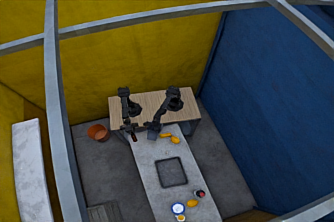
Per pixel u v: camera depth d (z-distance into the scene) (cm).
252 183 224.9
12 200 117.1
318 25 78.6
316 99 97.9
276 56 115.4
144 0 119.8
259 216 190.0
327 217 109.6
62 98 5.6
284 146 140.2
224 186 241.6
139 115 198.8
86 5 111.5
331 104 89.5
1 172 118.8
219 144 268.7
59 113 5.1
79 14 116.3
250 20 124.0
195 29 159.9
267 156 171.2
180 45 175.5
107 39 144.7
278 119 137.2
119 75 195.0
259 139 173.8
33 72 154.2
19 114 166.3
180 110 201.1
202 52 195.3
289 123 127.1
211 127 281.2
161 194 161.8
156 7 127.9
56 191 178.3
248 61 147.0
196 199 159.4
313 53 88.2
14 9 97.0
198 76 242.8
